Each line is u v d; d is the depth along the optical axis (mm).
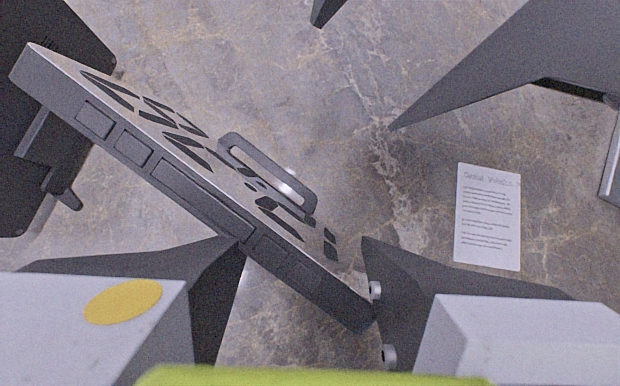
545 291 59
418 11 273
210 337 64
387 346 69
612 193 258
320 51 250
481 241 239
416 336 57
